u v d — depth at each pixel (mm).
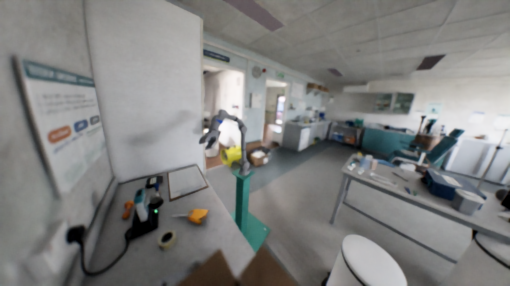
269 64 2946
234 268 395
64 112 356
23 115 243
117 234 456
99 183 544
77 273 301
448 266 1013
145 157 807
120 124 694
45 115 286
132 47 661
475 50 1638
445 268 1000
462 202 750
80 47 489
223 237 491
